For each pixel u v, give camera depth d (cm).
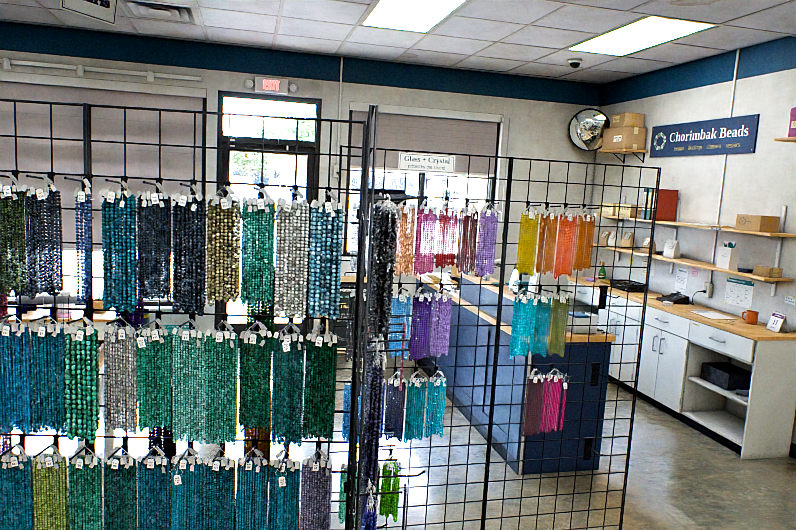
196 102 597.4
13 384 137.1
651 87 607.3
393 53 590.2
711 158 526.8
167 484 142.3
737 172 498.6
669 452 439.7
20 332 135.3
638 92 627.4
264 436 149.2
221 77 594.9
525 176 685.1
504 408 412.7
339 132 628.0
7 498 140.3
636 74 625.7
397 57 608.3
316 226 136.4
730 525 344.9
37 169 572.2
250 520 144.9
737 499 375.6
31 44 552.8
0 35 546.1
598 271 691.5
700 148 538.0
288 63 607.9
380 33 514.3
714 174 523.1
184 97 594.2
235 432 141.7
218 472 142.5
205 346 139.0
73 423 138.4
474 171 674.5
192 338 138.4
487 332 441.2
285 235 135.7
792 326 445.6
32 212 131.3
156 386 140.4
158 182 136.7
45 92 565.3
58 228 132.1
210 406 140.6
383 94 634.6
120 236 133.5
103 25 539.2
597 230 695.2
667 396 508.5
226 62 594.1
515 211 688.1
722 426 466.7
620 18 433.3
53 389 138.1
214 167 604.9
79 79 566.2
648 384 532.6
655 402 533.7
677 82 570.7
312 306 138.3
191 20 511.3
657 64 574.5
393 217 116.8
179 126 596.6
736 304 496.5
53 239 133.7
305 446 416.7
